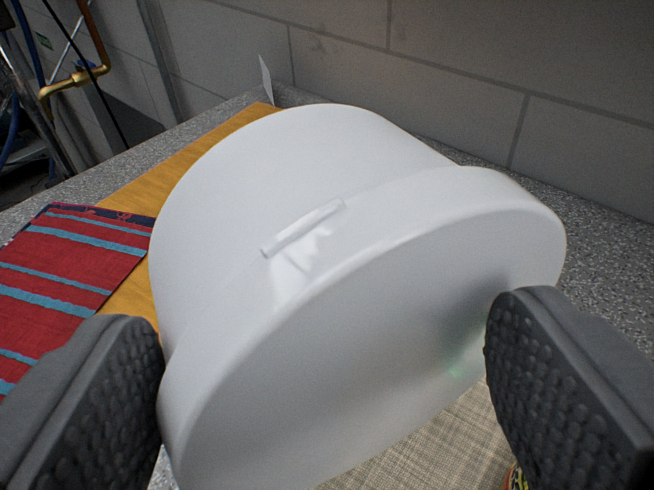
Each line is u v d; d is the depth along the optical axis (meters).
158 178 0.619
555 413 0.084
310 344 0.086
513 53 0.509
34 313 0.462
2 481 0.062
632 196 0.506
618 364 0.076
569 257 0.477
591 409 0.073
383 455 0.344
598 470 0.072
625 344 0.080
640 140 0.469
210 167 0.117
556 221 0.106
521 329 0.096
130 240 0.526
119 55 1.258
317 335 0.085
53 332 0.443
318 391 0.099
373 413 0.126
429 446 0.347
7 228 0.569
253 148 0.114
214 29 0.879
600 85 0.466
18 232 0.557
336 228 0.082
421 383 0.129
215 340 0.083
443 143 0.647
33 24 1.626
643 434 0.064
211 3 0.840
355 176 0.098
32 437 0.068
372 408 0.123
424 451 0.344
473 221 0.087
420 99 0.632
